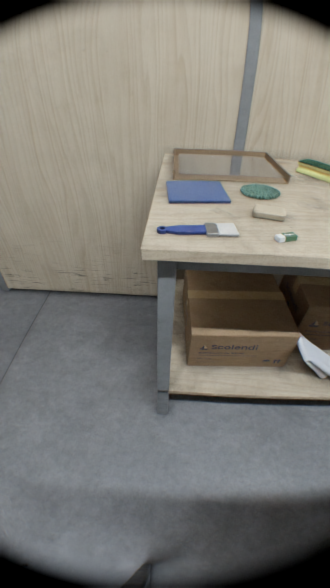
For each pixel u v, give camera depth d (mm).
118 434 1056
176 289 1397
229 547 762
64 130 1051
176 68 883
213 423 1093
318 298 975
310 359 887
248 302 1042
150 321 1518
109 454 997
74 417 1105
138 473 947
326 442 1018
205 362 1034
